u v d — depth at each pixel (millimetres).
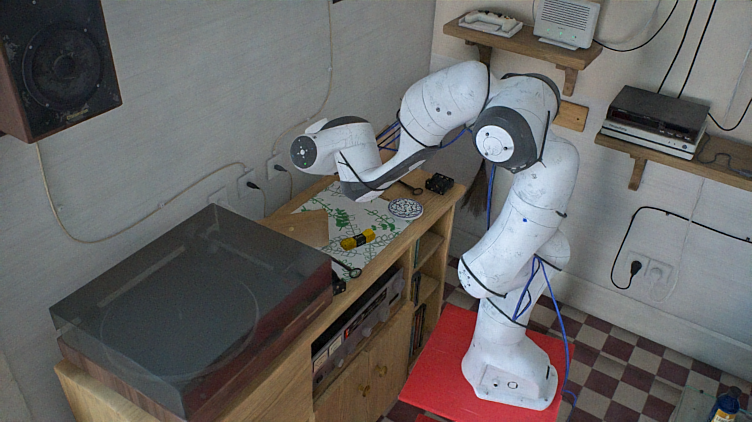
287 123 1756
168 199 1471
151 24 1261
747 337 2214
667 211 2146
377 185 1315
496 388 1452
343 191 1356
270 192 1803
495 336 1381
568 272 2493
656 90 1982
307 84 1771
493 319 1359
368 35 1948
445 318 1647
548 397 1447
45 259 1245
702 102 1926
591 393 2197
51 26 850
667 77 1946
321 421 1595
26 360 1291
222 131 1545
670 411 2152
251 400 1250
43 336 1306
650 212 2187
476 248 1264
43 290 1266
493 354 1411
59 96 897
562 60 1880
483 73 1114
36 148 1145
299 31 1660
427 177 1914
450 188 1863
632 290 2375
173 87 1366
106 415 1249
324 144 1326
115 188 1329
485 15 2029
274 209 1849
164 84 1342
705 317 2265
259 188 1672
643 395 2201
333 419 1659
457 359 1536
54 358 1351
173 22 1305
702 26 1827
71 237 1271
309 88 1786
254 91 1593
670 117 1792
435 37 2313
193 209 1555
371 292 1701
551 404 1442
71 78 905
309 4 1655
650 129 1807
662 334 2377
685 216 2126
